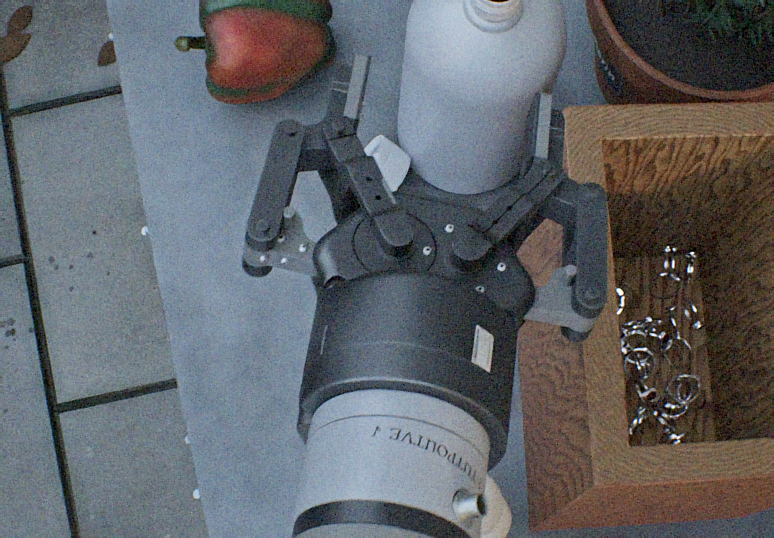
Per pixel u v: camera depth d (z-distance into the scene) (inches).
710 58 32.36
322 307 19.66
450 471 17.88
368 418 18.10
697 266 34.88
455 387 18.24
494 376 18.83
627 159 27.79
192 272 35.00
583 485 25.86
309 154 21.63
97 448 67.48
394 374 18.15
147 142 35.90
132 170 71.34
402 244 20.17
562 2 37.29
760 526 33.65
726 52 32.44
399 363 18.24
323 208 35.54
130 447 67.54
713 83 32.20
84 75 72.70
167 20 36.84
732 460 25.03
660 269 34.83
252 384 34.28
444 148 32.79
